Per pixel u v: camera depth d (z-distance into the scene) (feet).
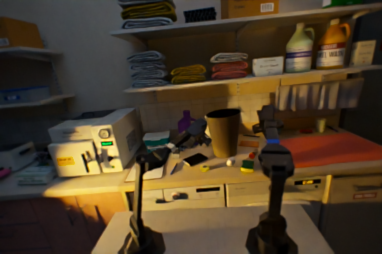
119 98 4.949
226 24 3.492
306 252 2.403
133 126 4.602
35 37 4.083
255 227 2.800
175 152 4.098
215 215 3.129
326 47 3.711
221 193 3.624
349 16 3.795
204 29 3.776
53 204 3.641
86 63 4.664
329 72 3.610
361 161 3.390
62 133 3.632
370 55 3.667
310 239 2.567
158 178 3.463
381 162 3.303
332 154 3.693
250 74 4.575
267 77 3.637
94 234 3.891
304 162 3.512
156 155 2.557
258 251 2.446
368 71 5.144
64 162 3.668
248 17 3.304
